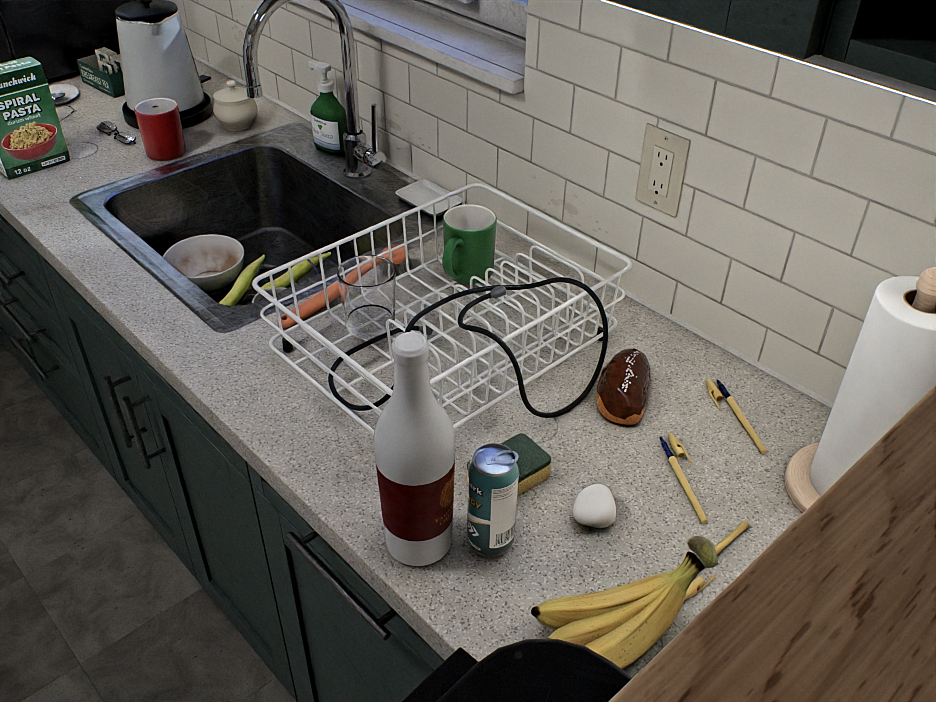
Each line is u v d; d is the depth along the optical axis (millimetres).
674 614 862
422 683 526
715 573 948
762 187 1096
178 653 1884
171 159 1691
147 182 1623
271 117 1849
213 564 1746
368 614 1029
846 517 218
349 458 1078
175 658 1874
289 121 1834
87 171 1655
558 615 866
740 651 189
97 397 1866
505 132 1406
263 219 1829
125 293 1347
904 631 193
